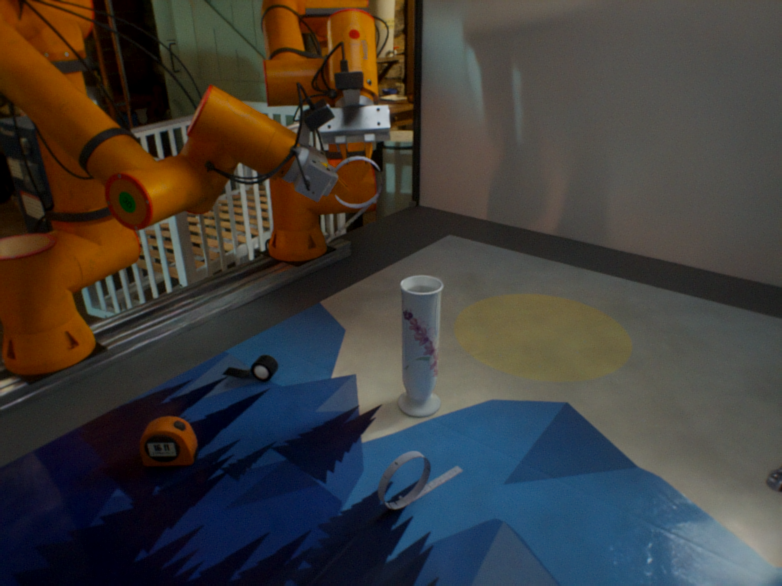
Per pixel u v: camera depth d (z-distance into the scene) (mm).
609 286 1413
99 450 904
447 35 1712
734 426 944
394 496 815
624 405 995
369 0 4318
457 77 1741
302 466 869
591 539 747
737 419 959
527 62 1593
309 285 1434
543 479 842
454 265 1534
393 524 771
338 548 738
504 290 1398
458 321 1263
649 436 923
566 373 1082
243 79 3293
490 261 1556
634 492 818
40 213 3510
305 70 1015
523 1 1542
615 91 1479
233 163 852
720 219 1434
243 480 845
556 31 1517
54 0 867
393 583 692
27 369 1008
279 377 1078
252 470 863
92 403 1014
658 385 1046
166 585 692
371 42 946
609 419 962
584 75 1512
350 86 855
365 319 1274
